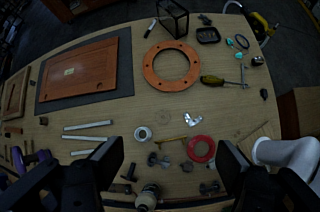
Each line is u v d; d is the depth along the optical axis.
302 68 1.284
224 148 0.083
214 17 0.622
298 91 0.909
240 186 0.056
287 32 1.407
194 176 0.513
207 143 0.529
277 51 1.391
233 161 0.067
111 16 1.821
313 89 0.868
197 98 0.564
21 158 0.398
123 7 1.828
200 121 0.547
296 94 0.910
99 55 0.642
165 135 0.556
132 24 0.674
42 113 0.660
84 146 0.593
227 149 0.078
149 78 0.583
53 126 0.638
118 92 0.608
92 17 1.891
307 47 1.303
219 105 0.547
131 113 0.589
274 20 1.472
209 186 0.497
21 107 0.675
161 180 0.527
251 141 0.487
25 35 2.349
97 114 0.610
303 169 0.180
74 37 1.862
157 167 0.539
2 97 0.817
